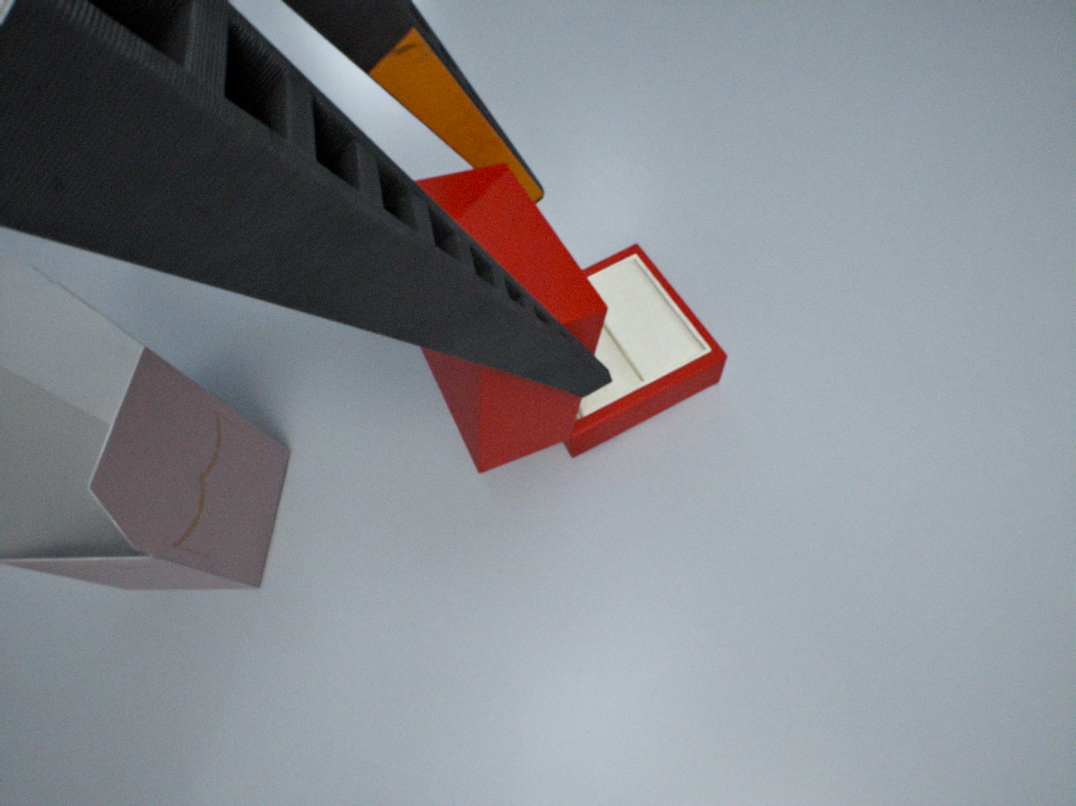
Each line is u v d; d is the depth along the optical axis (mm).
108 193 51
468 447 172
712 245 232
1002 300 203
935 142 242
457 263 81
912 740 148
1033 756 144
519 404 148
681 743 155
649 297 201
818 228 229
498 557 185
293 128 58
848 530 174
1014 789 141
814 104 262
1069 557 163
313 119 63
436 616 179
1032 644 155
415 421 213
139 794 167
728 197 243
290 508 203
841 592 167
